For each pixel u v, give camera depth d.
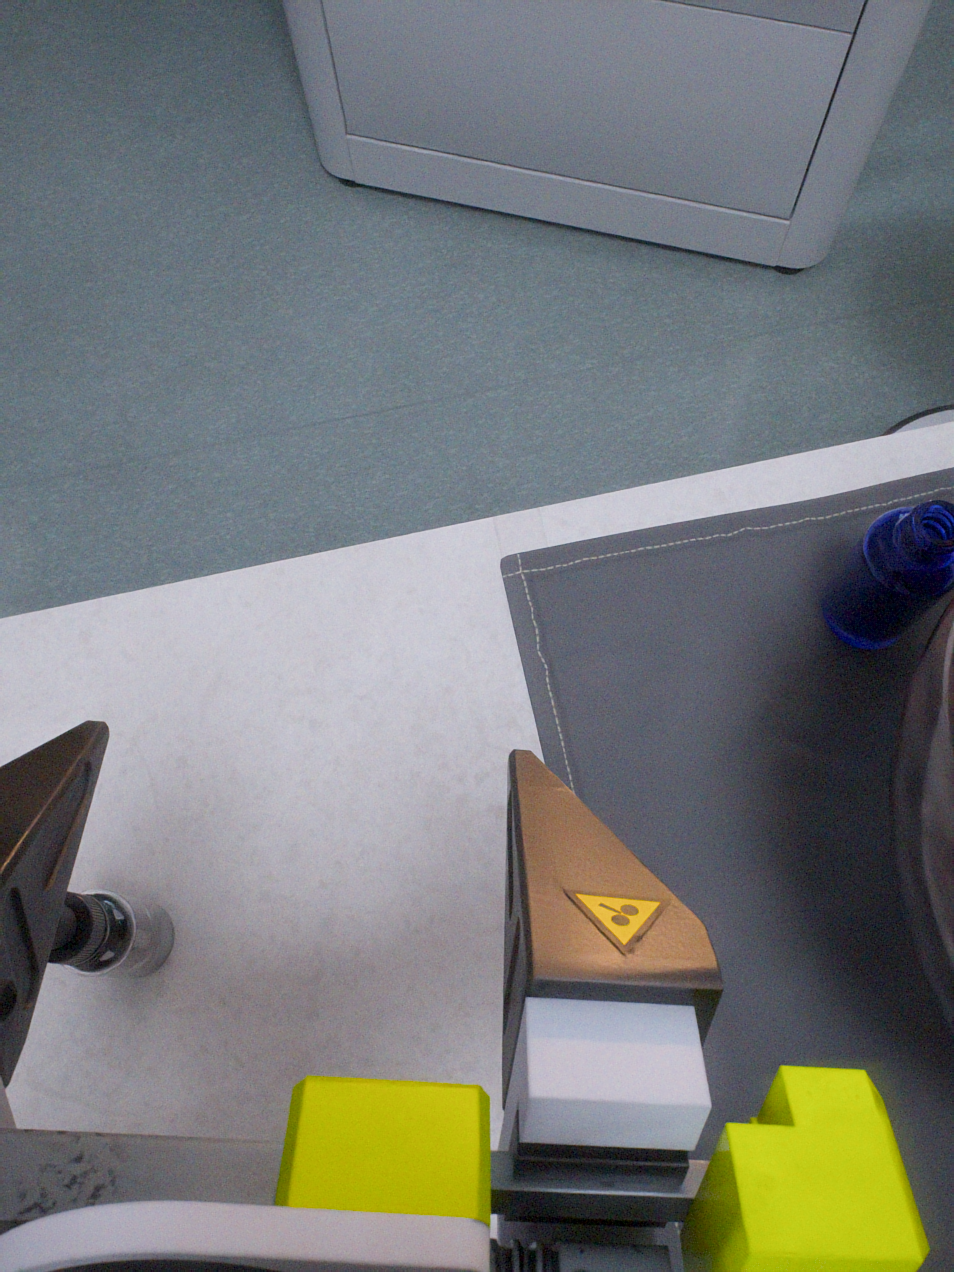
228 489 1.430
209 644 0.406
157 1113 0.353
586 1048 0.136
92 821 0.385
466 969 0.366
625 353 1.482
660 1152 0.140
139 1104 0.354
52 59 1.680
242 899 0.375
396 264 1.539
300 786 0.388
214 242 1.560
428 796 0.385
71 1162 0.127
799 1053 0.354
